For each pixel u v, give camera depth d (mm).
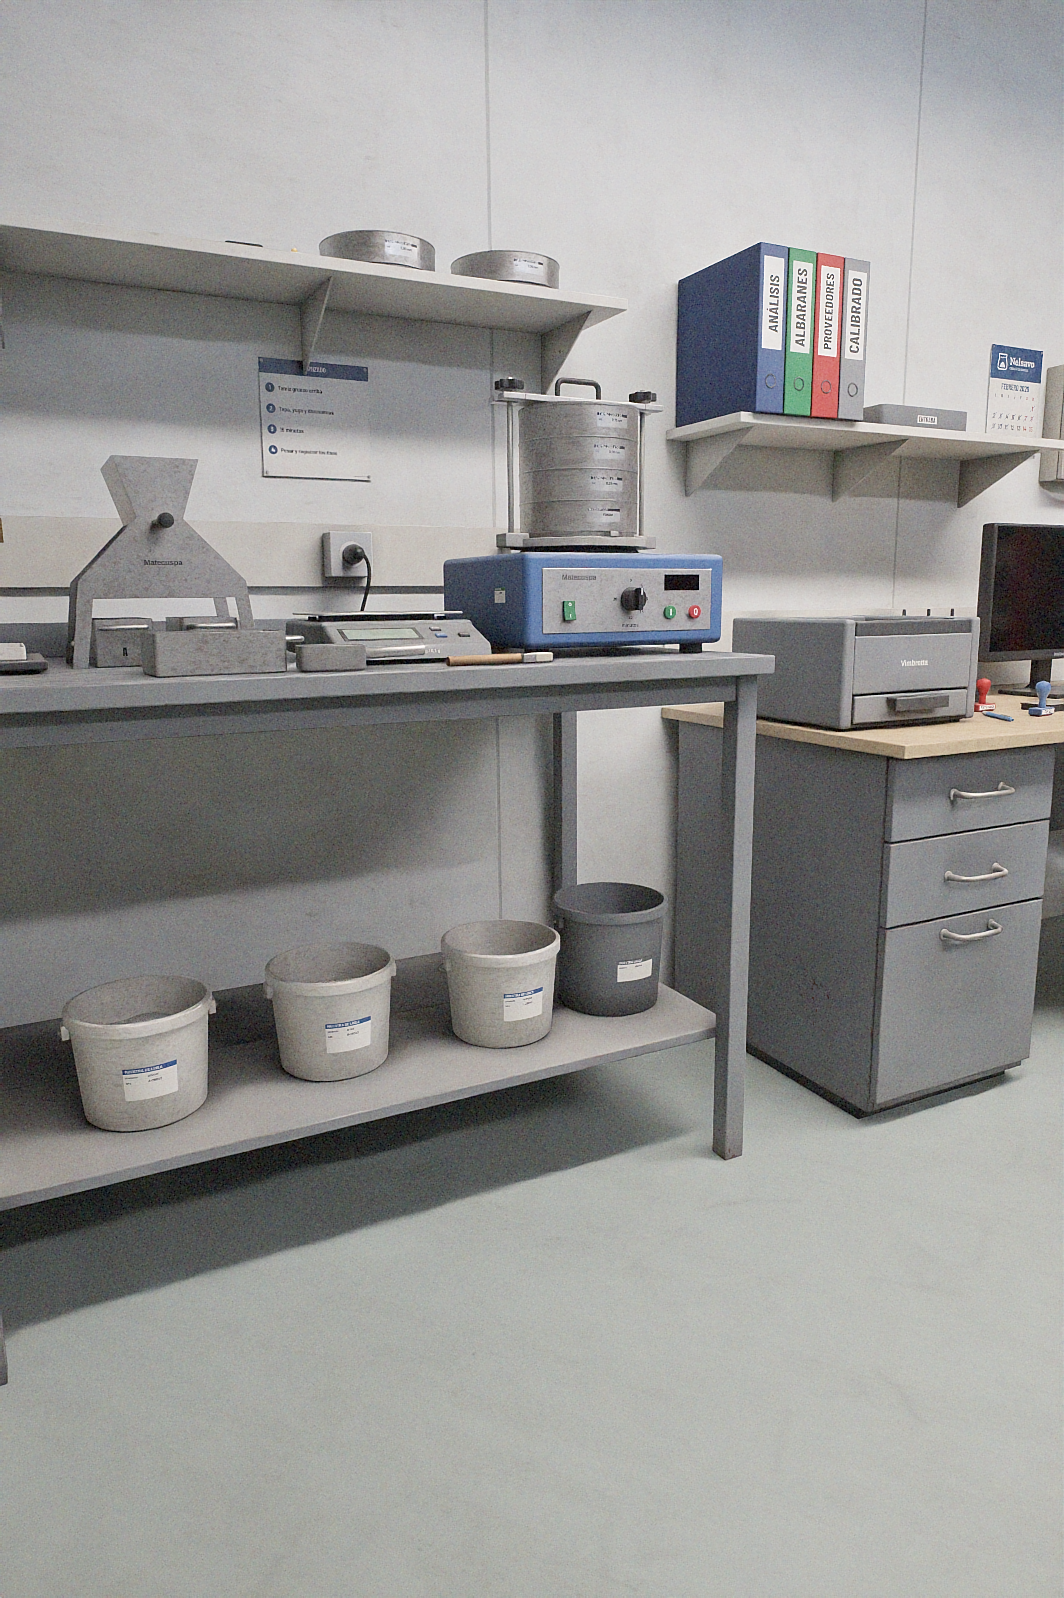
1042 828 2025
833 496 2554
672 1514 1140
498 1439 1244
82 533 1805
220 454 1900
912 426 2328
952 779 1887
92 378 1785
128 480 1480
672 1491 1169
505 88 2028
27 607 1797
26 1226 1677
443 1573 1074
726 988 1798
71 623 1641
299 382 1937
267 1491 1174
